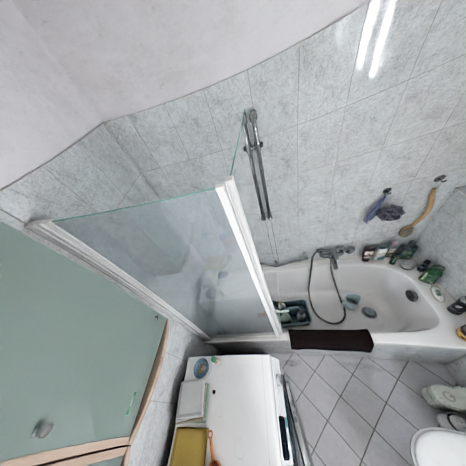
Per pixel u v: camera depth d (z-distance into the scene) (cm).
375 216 141.0
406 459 143.8
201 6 77.0
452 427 138.8
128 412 68.6
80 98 95.2
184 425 110.4
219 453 100.5
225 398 111.4
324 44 81.5
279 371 120.9
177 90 92.1
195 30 80.4
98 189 91.1
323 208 136.2
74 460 54.9
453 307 132.6
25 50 81.0
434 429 119.9
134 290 97.9
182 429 108.8
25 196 67.9
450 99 95.2
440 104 96.1
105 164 97.6
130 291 97.7
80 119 92.3
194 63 85.9
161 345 84.4
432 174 118.9
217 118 97.8
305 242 163.6
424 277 147.2
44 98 81.5
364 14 77.7
